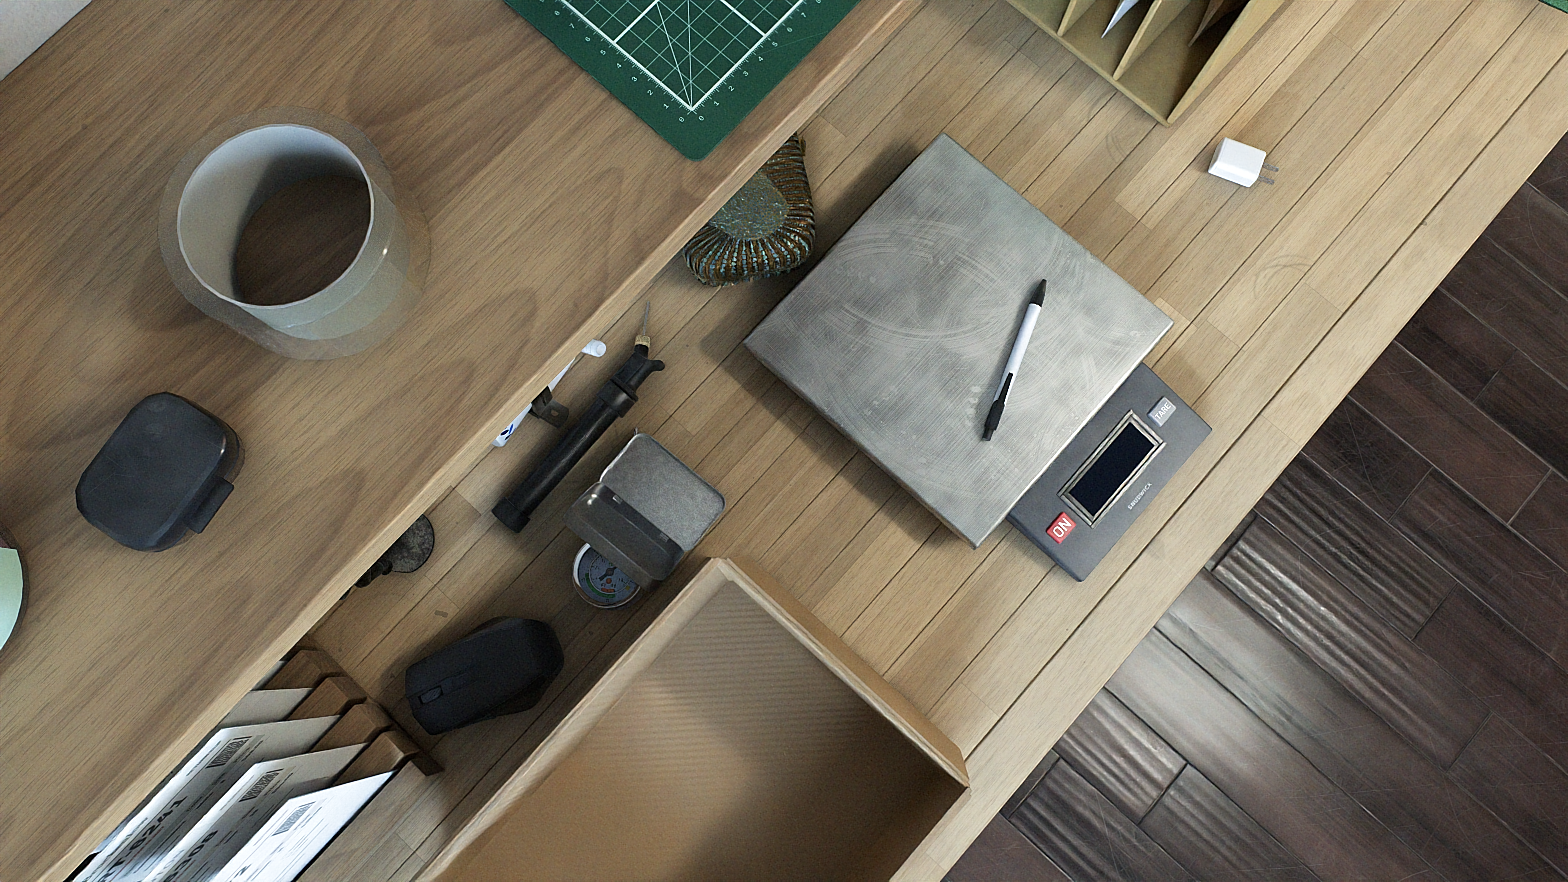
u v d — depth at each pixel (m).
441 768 0.884
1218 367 0.950
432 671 0.873
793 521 0.927
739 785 0.882
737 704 0.894
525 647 0.872
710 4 0.529
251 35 0.530
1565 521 1.826
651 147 0.518
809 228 0.916
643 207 0.512
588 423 0.917
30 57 0.528
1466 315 1.894
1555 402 1.864
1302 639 1.791
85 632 0.476
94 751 0.467
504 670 0.865
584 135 0.519
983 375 0.909
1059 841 1.733
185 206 0.465
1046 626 0.909
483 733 0.895
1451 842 1.731
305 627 0.491
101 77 0.526
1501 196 0.979
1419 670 1.781
